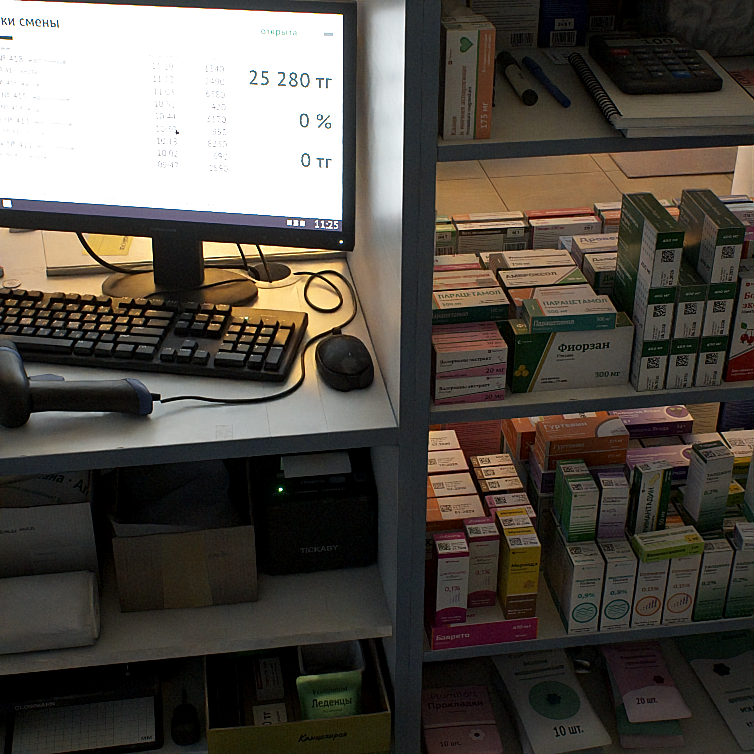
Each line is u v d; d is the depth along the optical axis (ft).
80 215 5.043
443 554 4.767
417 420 4.428
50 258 5.585
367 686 5.449
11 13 4.733
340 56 4.614
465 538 4.841
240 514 5.559
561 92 4.293
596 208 5.591
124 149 4.898
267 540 5.114
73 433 4.391
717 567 4.993
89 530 4.952
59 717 5.250
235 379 4.704
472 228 5.426
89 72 4.786
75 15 4.699
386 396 4.604
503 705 5.853
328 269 5.497
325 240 4.925
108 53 4.742
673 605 5.060
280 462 5.216
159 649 4.860
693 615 5.110
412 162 3.950
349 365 4.627
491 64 3.871
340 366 4.626
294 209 4.898
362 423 4.450
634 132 3.987
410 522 4.644
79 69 4.787
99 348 4.753
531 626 4.996
